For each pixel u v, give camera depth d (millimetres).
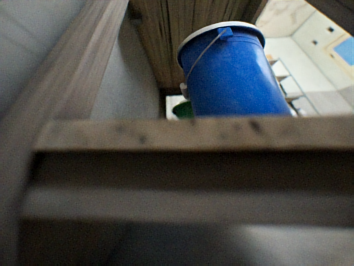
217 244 344
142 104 686
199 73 306
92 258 258
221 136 95
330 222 79
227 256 306
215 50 302
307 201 85
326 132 90
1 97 142
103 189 98
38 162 112
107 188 98
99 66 209
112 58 396
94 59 198
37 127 122
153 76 1059
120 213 90
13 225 93
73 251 217
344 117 95
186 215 86
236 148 90
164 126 103
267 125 96
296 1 2781
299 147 87
